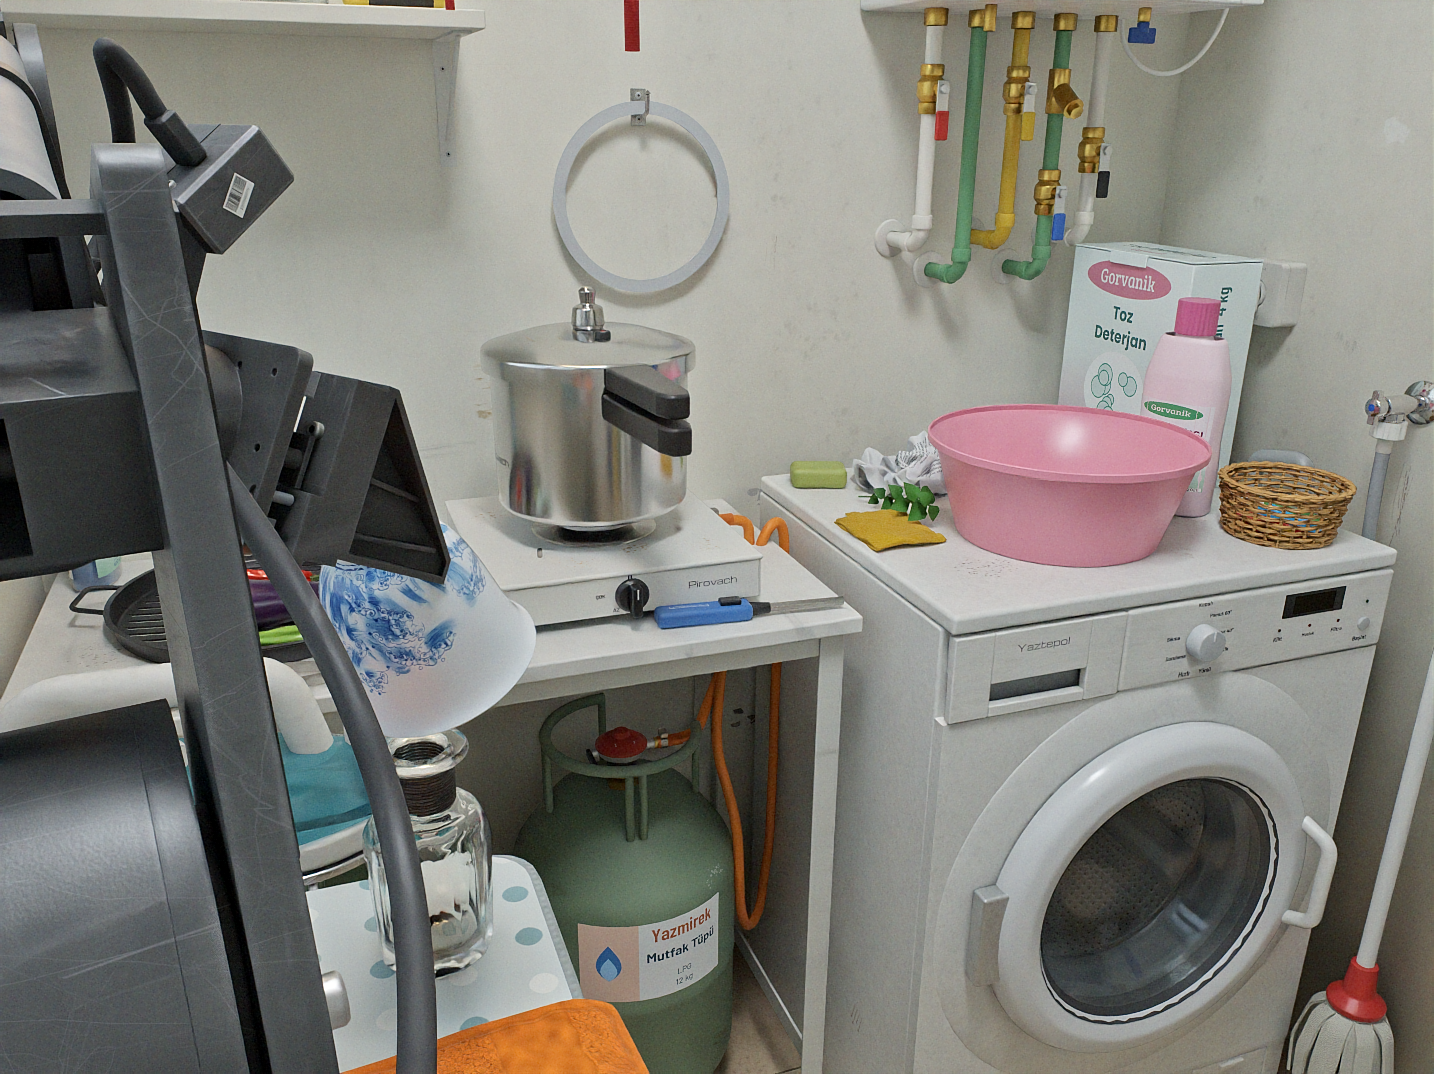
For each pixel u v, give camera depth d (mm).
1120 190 1738
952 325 1715
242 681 114
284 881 114
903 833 1318
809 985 1461
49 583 1402
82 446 116
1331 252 1500
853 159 1576
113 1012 106
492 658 511
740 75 1486
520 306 1487
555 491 1247
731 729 1819
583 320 1271
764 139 1524
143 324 113
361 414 408
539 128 1423
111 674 681
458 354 1480
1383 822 1524
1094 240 1751
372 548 452
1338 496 1318
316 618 263
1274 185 1573
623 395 1149
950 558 1313
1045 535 1273
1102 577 1262
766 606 1273
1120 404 1596
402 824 243
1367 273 1454
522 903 687
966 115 1518
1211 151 1671
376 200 1386
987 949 1298
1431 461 1400
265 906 113
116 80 369
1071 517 1250
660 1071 1509
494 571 1233
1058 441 1498
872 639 1336
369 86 1343
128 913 110
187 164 387
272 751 114
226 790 112
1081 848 1284
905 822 1310
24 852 110
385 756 252
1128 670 1263
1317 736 1414
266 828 113
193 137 383
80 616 1266
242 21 1112
